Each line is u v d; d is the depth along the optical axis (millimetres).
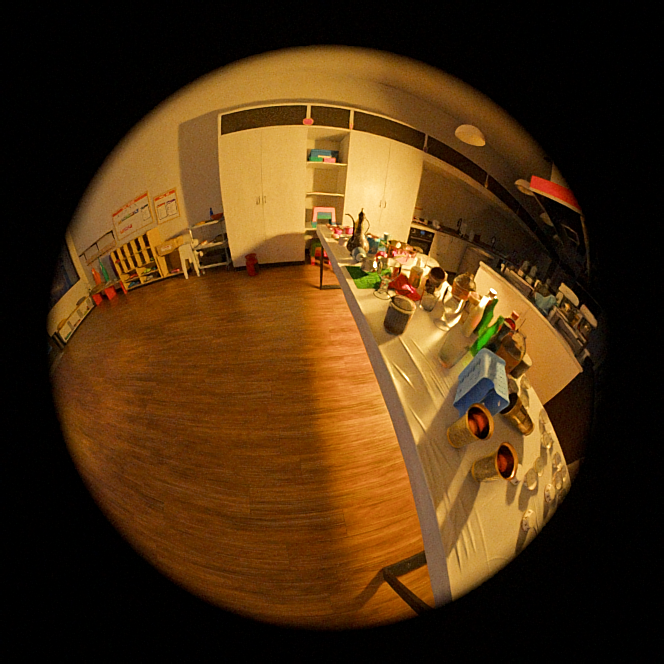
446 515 207
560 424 750
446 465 293
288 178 1737
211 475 741
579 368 384
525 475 197
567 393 1022
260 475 810
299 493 764
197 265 2412
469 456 299
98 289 1801
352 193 2005
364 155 1593
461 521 186
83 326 1415
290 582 346
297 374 1345
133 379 1052
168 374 1185
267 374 1322
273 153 1439
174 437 839
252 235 2215
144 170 1062
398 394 432
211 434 930
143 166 992
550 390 679
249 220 2045
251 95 876
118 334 1424
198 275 2529
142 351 1305
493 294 564
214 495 657
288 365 1398
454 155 1429
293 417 1103
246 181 1635
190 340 1495
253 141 1246
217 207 2200
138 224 1712
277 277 2444
